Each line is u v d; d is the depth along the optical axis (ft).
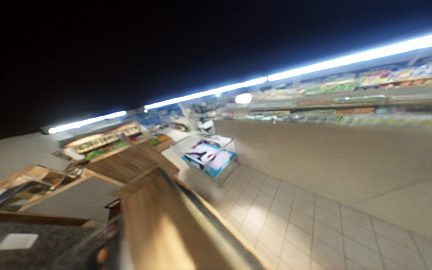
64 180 9.798
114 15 0.241
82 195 6.028
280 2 0.330
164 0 0.234
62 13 0.210
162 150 16.102
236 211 6.247
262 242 4.819
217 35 0.437
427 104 4.984
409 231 4.193
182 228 2.417
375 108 6.647
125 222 2.851
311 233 4.738
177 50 0.485
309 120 4.480
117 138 18.697
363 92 6.491
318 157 4.363
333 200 5.639
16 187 6.695
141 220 2.803
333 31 0.772
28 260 3.778
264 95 17.291
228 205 6.667
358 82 10.529
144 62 0.528
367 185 3.931
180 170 11.022
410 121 2.919
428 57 12.575
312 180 5.543
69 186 5.629
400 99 5.237
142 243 2.321
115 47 0.356
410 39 2.387
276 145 5.352
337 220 4.940
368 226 4.554
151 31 0.321
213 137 11.542
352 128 3.026
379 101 5.681
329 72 19.638
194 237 2.214
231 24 0.384
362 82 10.024
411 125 2.966
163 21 0.293
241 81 1.961
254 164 8.270
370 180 3.737
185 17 0.298
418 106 5.367
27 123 1.919
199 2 0.260
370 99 5.826
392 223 4.421
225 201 6.946
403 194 3.414
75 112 2.007
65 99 0.875
